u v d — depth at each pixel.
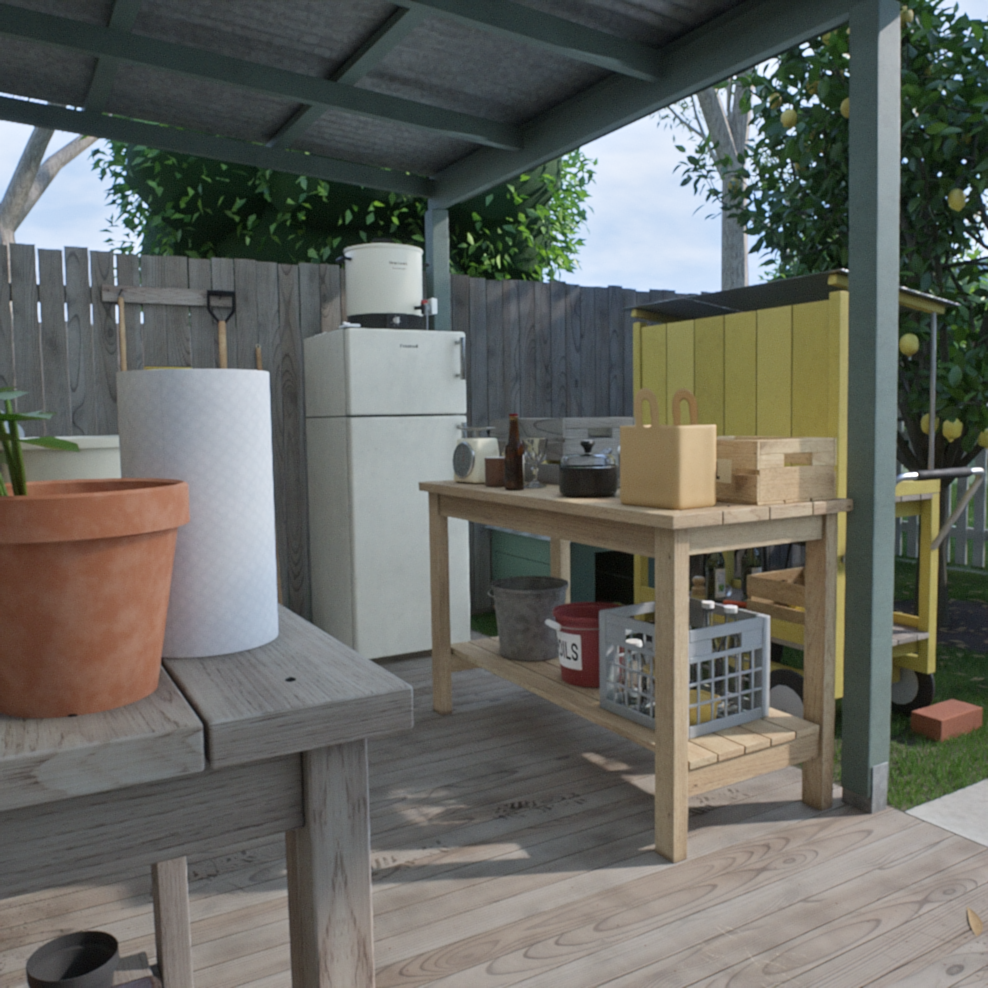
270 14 2.832
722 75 2.678
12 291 3.541
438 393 3.849
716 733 2.271
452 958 1.725
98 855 0.557
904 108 3.564
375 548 3.744
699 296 3.040
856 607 2.305
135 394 0.692
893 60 2.186
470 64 3.140
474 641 3.252
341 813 0.626
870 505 2.252
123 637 0.574
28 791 0.501
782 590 2.943
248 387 0.717
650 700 2.312
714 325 3.013
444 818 2.339
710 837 2.205
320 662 0.683
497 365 4.691
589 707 2.494
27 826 0.536
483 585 4.726
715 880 1.999
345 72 3.131
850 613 2.323
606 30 2.858
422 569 3.860
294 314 4.130
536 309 4.793
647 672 2.368
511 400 4.746
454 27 2.857
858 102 2.215
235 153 3.898
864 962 1.682
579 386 4.961
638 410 2.168
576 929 1.817
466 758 2.752
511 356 4.730
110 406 3.752
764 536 2.180
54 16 2.748
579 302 4.928
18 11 2.698
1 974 1.681
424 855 2.140
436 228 4.361
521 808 2.392
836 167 4.490
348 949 0.635
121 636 0.573
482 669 3.724
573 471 2.420
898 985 1.609
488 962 1.711
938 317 3.645
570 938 1.786
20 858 0.535
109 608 0.563
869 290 2.220
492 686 3.486
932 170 3.727
